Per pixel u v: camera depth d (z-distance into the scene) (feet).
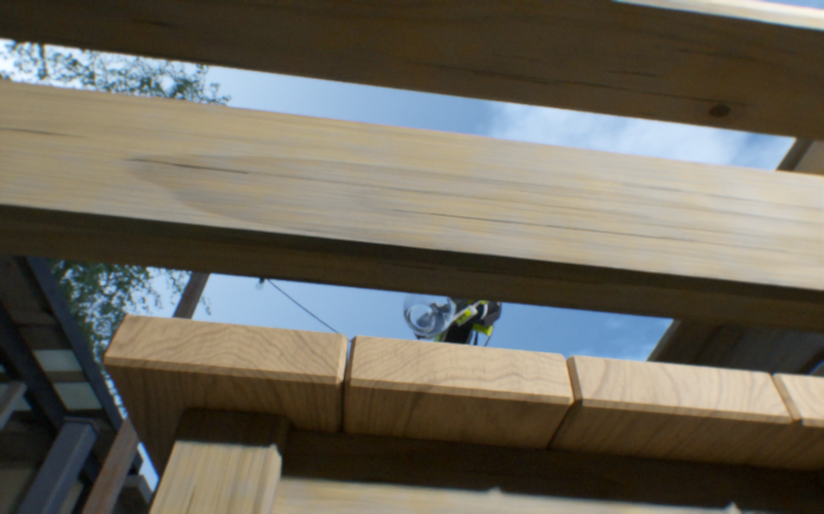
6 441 14.091
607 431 1.375
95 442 14.532
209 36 1.419
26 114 0.742
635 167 0.832
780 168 2.483
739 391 1.366
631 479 1.410
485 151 0.814
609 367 1.372
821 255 0.728
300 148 0.762
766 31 1.377
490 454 1.414
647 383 1.350
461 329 3.945
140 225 0.623
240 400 1.315
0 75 34.268
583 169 0.810
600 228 0.712
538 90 1.500
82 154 0.694
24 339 11.006
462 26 1.386
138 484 15.618
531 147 0.838
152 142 0.730
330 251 0.637
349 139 0.793
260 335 1.315
